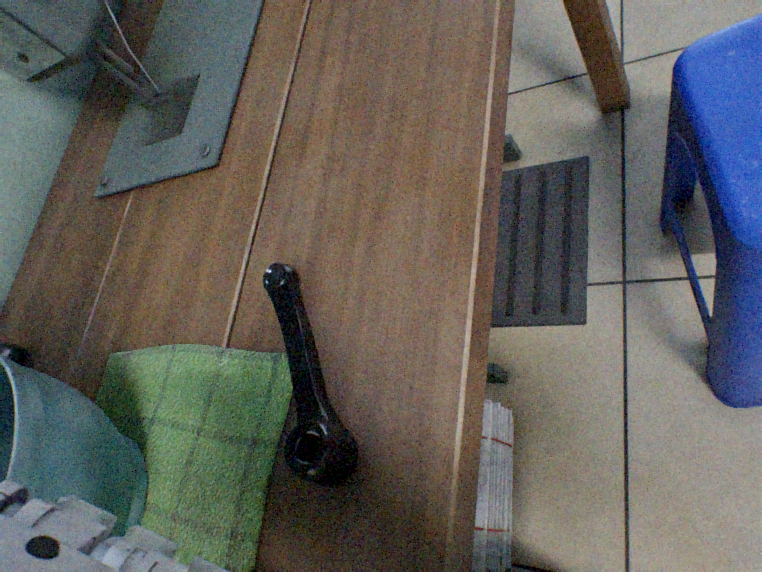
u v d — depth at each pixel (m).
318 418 0.295
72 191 0.604
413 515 0.267
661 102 1.102
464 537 0.265
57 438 0.298
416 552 0.259
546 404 1.004
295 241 0.383
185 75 0.548
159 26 0.626
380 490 0.281
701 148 0.582
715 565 0.796
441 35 0.382
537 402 1.014
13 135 0.622
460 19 0.377
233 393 0.358
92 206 0.566
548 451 0.973
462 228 0.313
